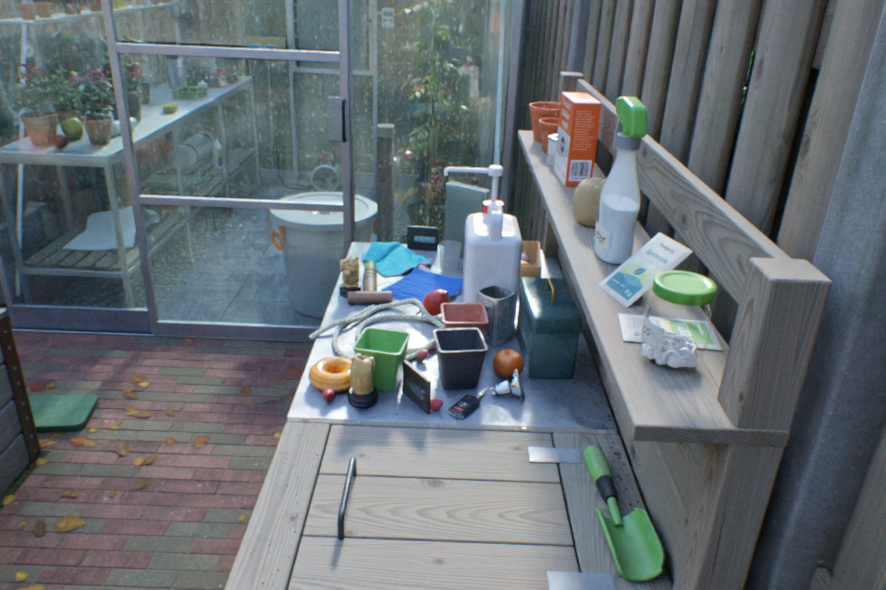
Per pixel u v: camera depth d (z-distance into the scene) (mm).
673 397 747
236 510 2348
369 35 5283
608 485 1105
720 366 811
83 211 4866
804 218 802
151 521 2288
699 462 892
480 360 1363
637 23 1558
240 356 3259
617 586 962
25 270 3363
